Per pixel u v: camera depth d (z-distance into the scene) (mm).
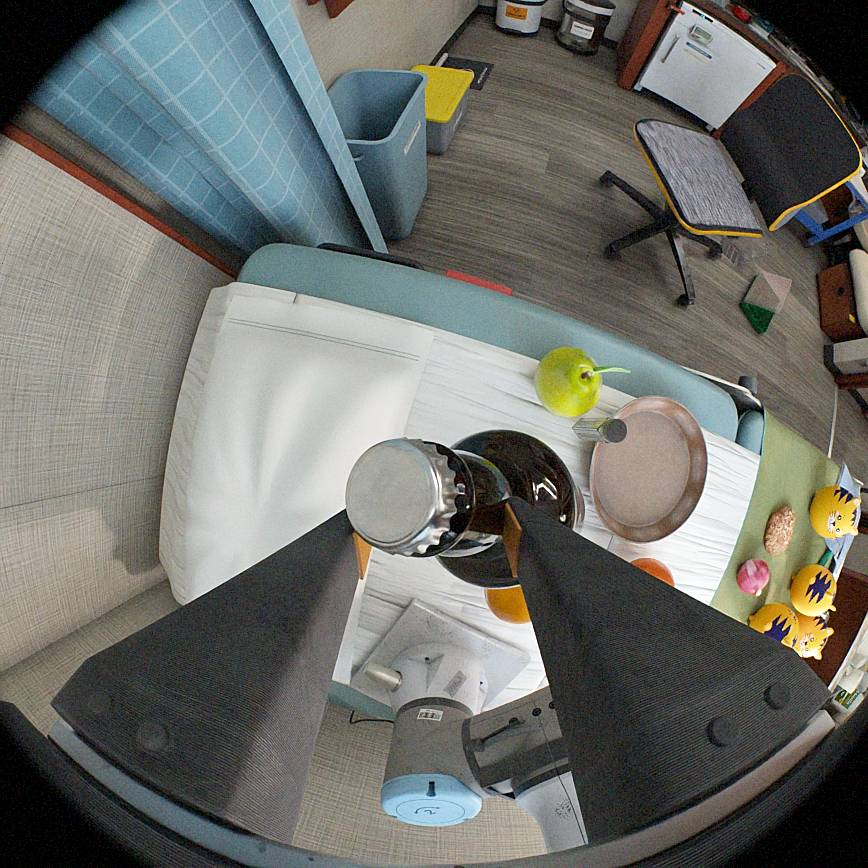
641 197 1027
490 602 325
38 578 230
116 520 420
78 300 260
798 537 364
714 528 374
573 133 1134
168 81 132
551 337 379
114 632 355
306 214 483
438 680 314
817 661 441
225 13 112
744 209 645
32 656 171
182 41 101
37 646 192
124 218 278
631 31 787
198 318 530
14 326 167
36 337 208
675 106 1045
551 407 338
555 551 67
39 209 137
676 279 1139
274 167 352
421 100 667
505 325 381
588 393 298
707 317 1137
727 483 372
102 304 305
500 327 381
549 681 51
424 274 387
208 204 424
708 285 1132
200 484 323
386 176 767
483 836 237
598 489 373
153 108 191
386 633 391
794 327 1110
